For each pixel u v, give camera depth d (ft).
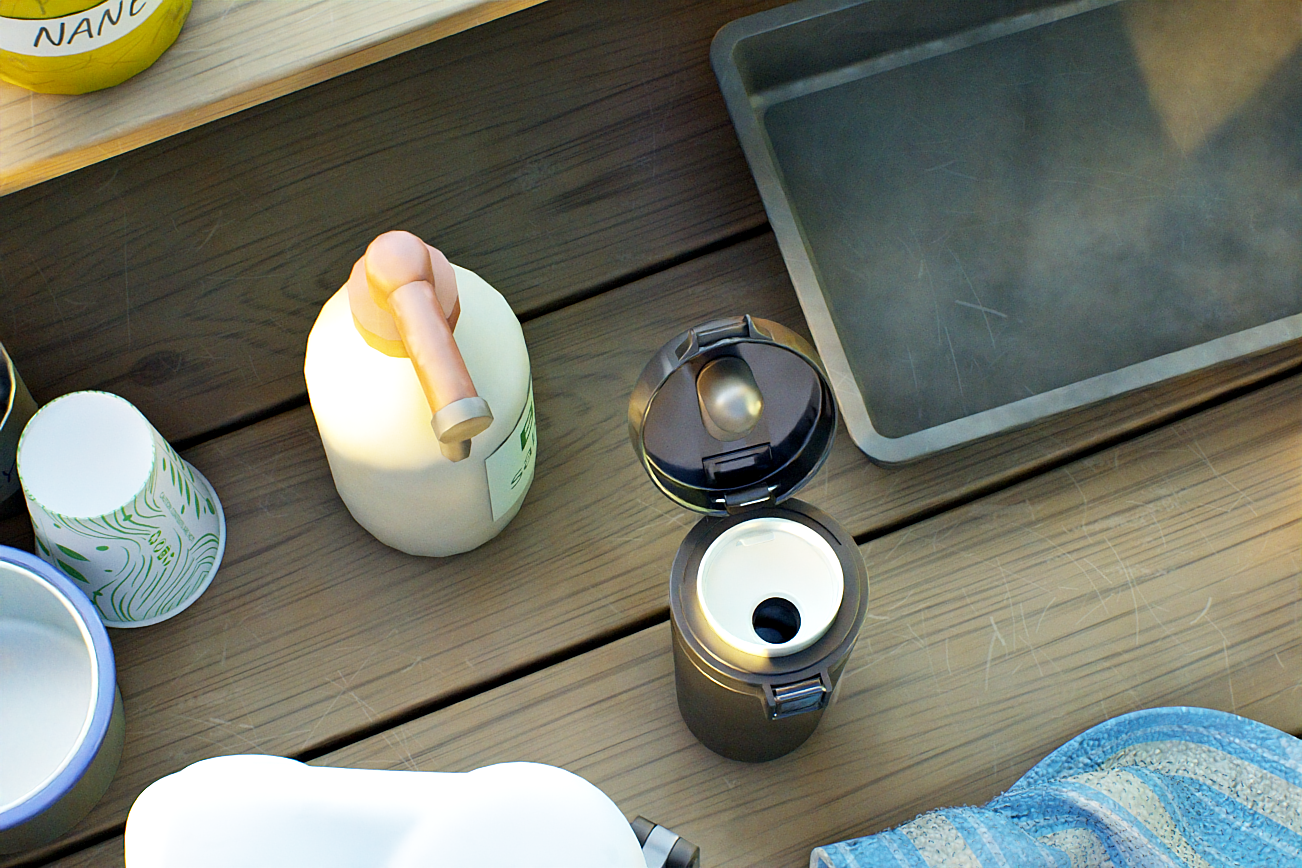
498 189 4.182
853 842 3.796
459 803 2.698
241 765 2.765
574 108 4.225
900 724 3.930
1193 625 3.980
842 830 3.882
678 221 4.168
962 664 3.958
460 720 3.926
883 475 4.046
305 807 2.703
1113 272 4.132
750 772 3.907
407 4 3.480
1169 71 4.236
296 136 4.206
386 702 3.933
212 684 3.939
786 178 4.174
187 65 3.451
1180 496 4.040
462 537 3.897
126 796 3.887
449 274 3.408
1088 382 3.902
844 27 4.130
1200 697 3.947
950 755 3.917
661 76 4.243
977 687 3.948
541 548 4.006
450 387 3.265
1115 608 3.987
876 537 4.076
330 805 2.705
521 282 4.135
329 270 4.138
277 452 4.048
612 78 4.241
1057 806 3.800
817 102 4.214
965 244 4.143
